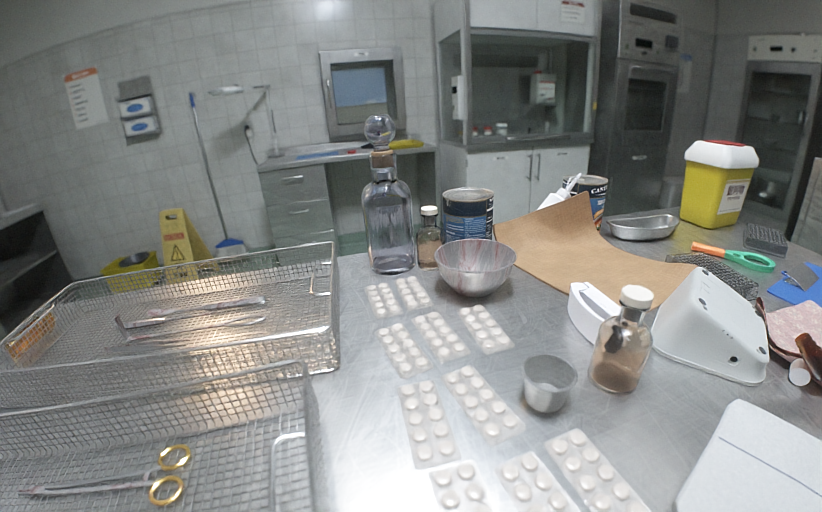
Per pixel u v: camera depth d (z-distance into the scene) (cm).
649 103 269.6
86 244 237.4
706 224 64.3
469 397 30.4
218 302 47.0
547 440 25.9
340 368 35.6
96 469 23.0
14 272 169.2
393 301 46.7
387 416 29.5
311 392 27.5
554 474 23.1
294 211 223.2
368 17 226.4
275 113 239.6
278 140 248.4
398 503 22.2
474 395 31.0
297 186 216.8
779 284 42.2
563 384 29.8
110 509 20.3
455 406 30.0
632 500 20.2
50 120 191.8
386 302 47.2
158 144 225.3
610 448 24.4
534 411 28.7
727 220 64.4
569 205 58.9
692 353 30.7
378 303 46.4
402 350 37.7
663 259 53.5
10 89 170.8
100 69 190.6
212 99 223.5
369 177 278.7
